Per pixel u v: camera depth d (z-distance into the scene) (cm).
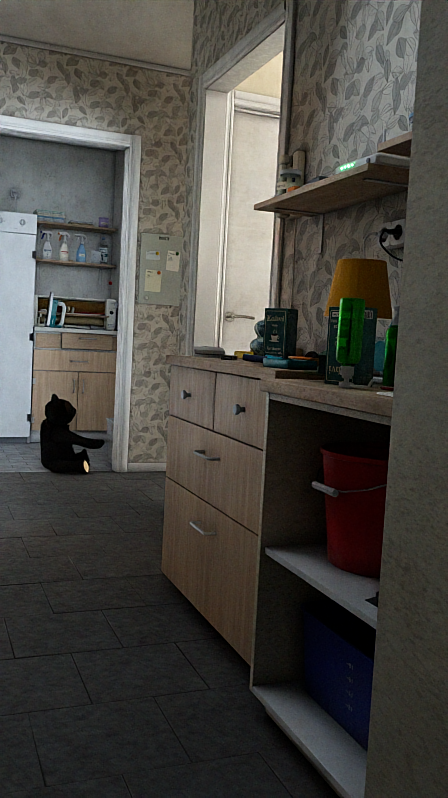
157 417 486.2
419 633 92.8
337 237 232.7
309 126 251.5
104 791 145.3
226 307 384.0
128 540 322.8
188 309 360.0
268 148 384.0
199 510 227.3
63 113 446.9
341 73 232.4
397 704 96.8
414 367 94.9
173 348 485.7
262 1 289.9
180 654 210.0
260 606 175.1
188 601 252.2
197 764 156.3
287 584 177.1
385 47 209.9
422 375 93.3
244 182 381.0
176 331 485.3
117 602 247.5
